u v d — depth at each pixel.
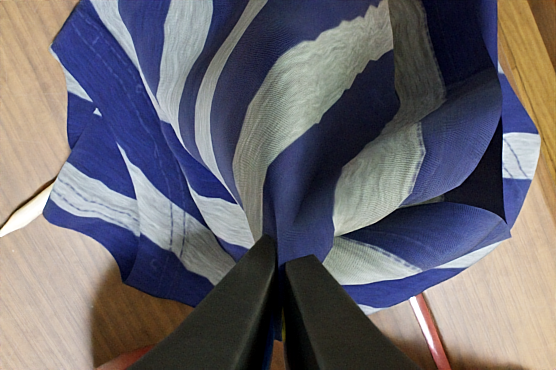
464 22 0.244
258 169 0.128
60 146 0.277
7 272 0.293
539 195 0.280
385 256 0.131
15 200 0.284
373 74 0.217
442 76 0.243
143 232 0.274
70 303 0.297
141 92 0.256
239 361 0.085
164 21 0.217
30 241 0.289
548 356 0.302
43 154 0.278
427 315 0.290
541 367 0.304
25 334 0.302
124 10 0.224
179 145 0.247
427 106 0.224
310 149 0.145
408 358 0.085
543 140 0.988
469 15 0.243
